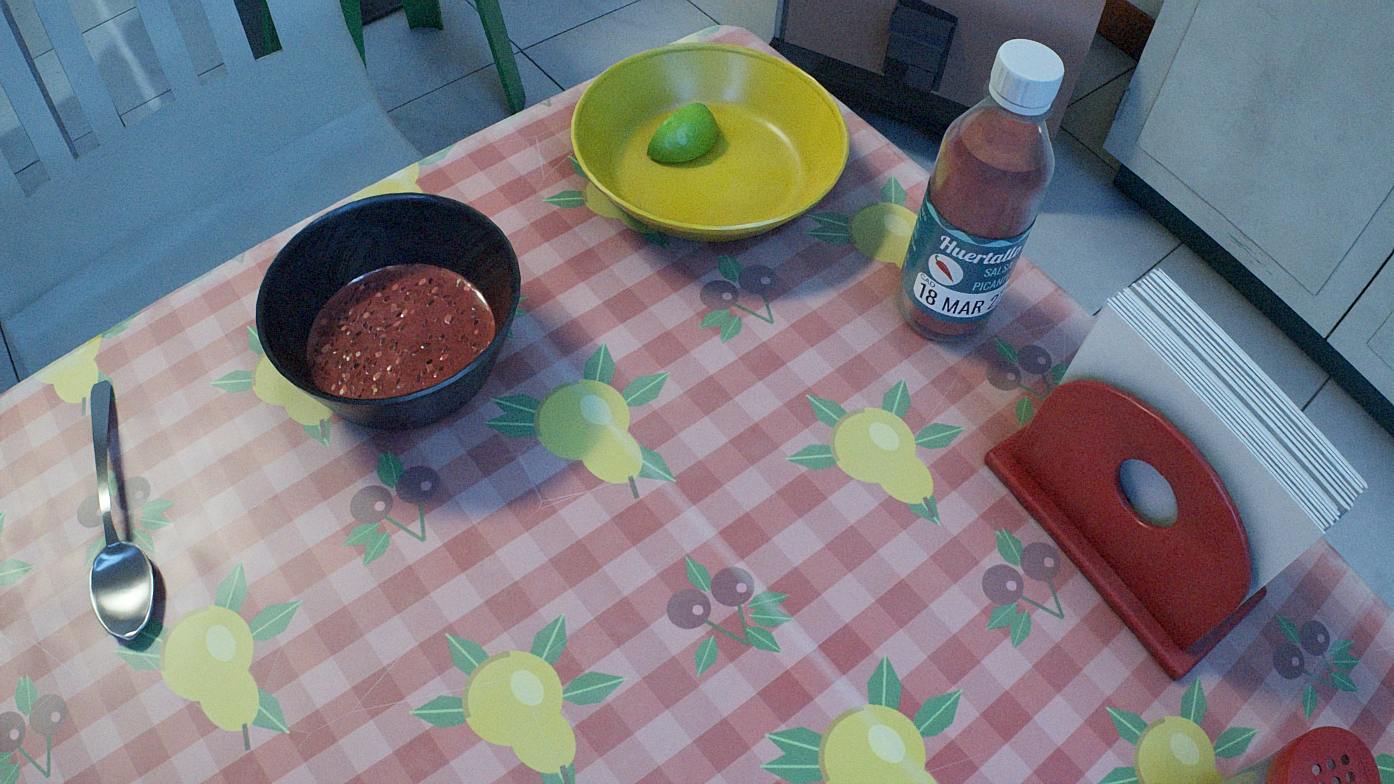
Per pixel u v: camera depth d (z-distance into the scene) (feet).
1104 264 5.026
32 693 1.218
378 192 1.738
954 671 1.317
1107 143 4.963
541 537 1.400
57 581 1.313
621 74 1.774
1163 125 4.598
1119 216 5.223
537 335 1.584
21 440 1.434
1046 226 5.146
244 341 1.555
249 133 3.020
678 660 1.313
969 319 1.549
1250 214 4.425
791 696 1.292
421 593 1.345
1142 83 4.579
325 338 1.494
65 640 1.266
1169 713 1.286
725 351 1.583
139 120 2.730
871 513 1.442
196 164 2.954
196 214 3.018
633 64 1.783
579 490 1.442
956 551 1.414
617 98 1.777
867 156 1.835
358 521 1.398
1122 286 4.952
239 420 1.476
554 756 1.235
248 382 1.514
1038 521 1.433
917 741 1.263
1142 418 1.193
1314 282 4.291
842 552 1.407
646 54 1.787
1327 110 3.795
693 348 1.583
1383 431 4.541
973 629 1.350
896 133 5.463
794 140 1.797
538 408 1.512
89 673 1.244
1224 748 1.257
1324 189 4.005
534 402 1.518
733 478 1.463
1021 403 1.555
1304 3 3.623
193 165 2.948
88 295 2.846
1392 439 4.517
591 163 1.670
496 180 1.762
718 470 1.469
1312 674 1.315
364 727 1.240
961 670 1.318
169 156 2.871
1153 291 1.215
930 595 1.376
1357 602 1.380
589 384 1.539
